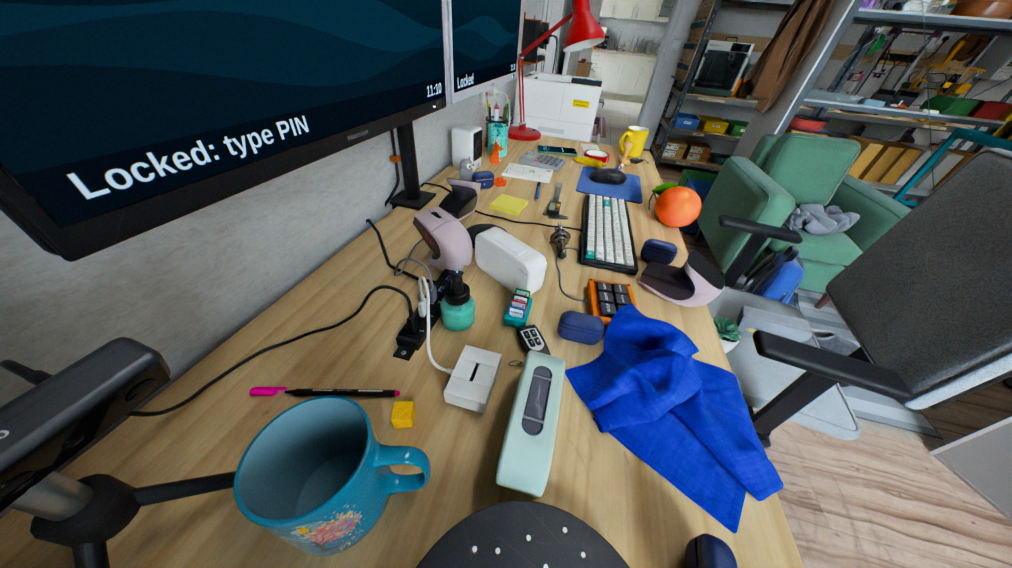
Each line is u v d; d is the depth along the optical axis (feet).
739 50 8.982
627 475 1.039
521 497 0.966
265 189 1.434
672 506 0.979
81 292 0.944
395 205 2.405
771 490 1.013
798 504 3.150
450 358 1.347
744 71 10.516
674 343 1.337
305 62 0.958
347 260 1.826
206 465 0.967
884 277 2.470
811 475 3.379
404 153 2.216
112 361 0.615
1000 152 2.061
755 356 2.656
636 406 1.205
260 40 0.820
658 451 1.100
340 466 0.981
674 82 11.122
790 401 2.061
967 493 3.360
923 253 2.266
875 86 9.938
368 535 0.867
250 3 0.779
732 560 0.765
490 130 3.352
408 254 1.920
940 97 5.453
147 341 1.129
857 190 5.156
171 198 0.714
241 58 0.787
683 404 1.199
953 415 4.114
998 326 1.726
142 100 0.631
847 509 3.149
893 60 9.309
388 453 0.781
